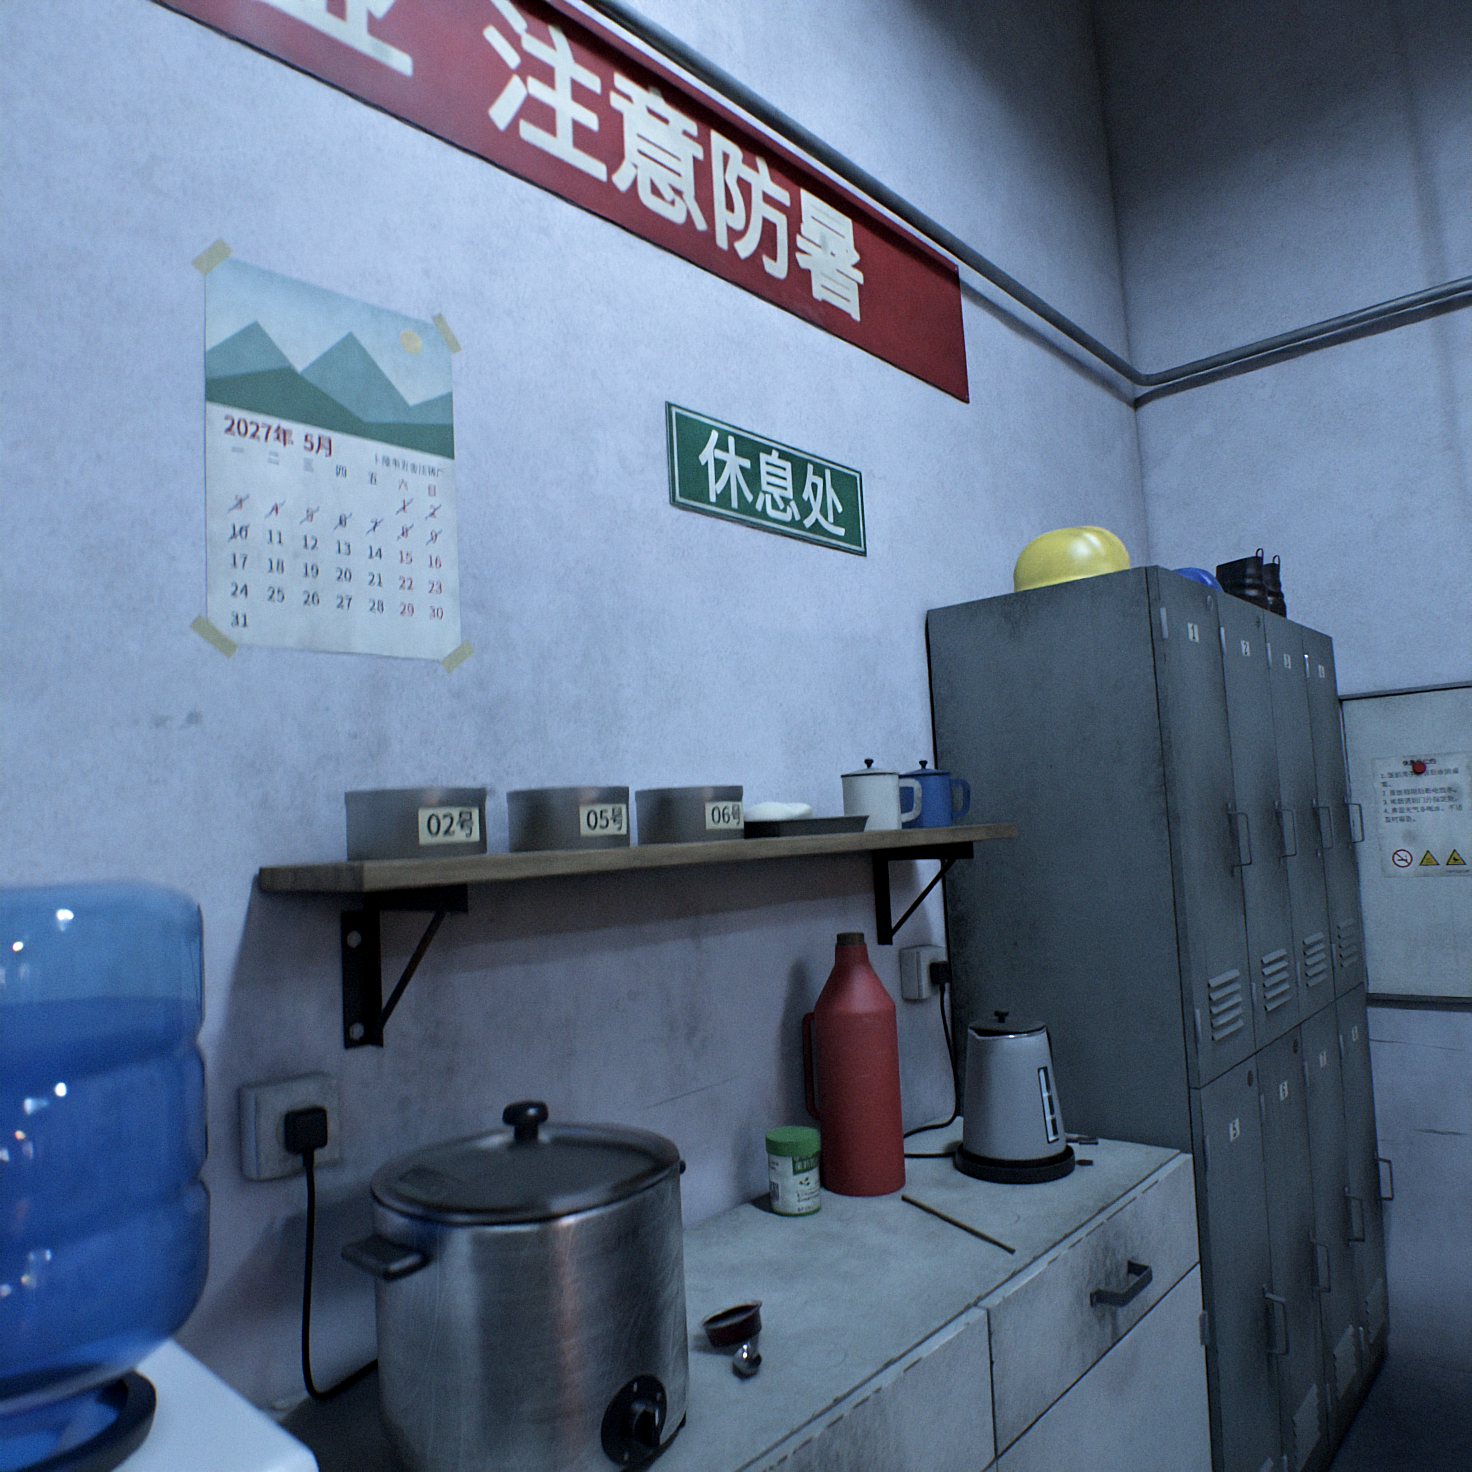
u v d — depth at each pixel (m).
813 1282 1.245
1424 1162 2.500
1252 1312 1.776
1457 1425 2.211
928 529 2.115
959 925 1.988
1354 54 2.666
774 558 1.743
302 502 1.145
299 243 1.170
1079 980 1.824
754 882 1.629
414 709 1.224
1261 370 2.816
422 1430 0.846
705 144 1.710
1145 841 1.754
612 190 1.541
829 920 1.757
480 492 1.322
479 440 1.329
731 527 1.671
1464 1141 2.446
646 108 1.613
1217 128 2.905
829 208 1.961
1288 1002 2.074
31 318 0.961
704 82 1.665
